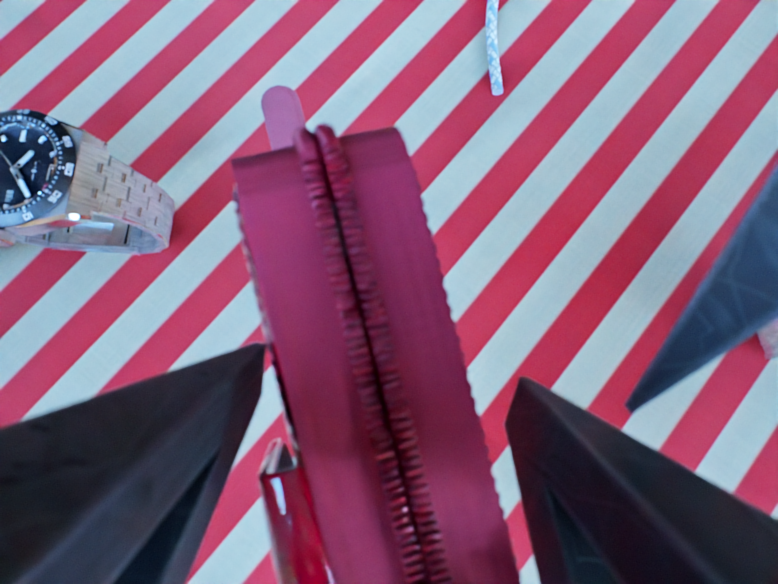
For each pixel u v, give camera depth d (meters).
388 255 0.080
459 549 0.079
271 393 0.246
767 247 0.061
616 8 0.293
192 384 0.073
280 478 0.076
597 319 0.254
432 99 0.280
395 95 0.281
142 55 0.286
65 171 0.201
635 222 0.265
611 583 0.074
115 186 0.215
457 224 0.265
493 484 0.080
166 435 0.060
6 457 0.051
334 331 0.079
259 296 0.081
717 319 0.067
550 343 0.252
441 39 0.288
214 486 0.080
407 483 0.079
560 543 0.077
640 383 0.076
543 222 0.265
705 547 0.054
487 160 0.272
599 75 0.283
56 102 0.279
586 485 0.072
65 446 0.054
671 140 0.275
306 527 0.075
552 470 0.082
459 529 0.079
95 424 0.059
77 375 0.248
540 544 0.083
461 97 0.280
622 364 0.250
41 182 0.204
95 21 0.290
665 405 0.245
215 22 0.290
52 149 0.208
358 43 0.288
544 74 0.284
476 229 0.264
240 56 0.286
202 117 0.278
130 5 0.293
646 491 0.063
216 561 0.231
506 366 0.249
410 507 0.085
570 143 0.275
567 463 0.077
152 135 0.275
